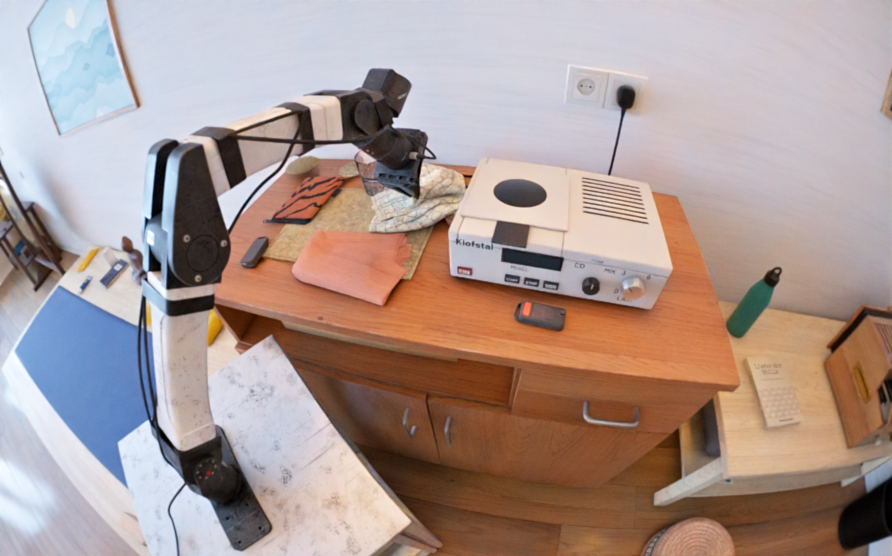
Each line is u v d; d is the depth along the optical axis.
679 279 0.569
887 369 0.442
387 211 0.680
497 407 0.664
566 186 0.584
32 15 0.504
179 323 0.279
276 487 0.416
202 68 0.774
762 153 0.621
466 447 0.846
